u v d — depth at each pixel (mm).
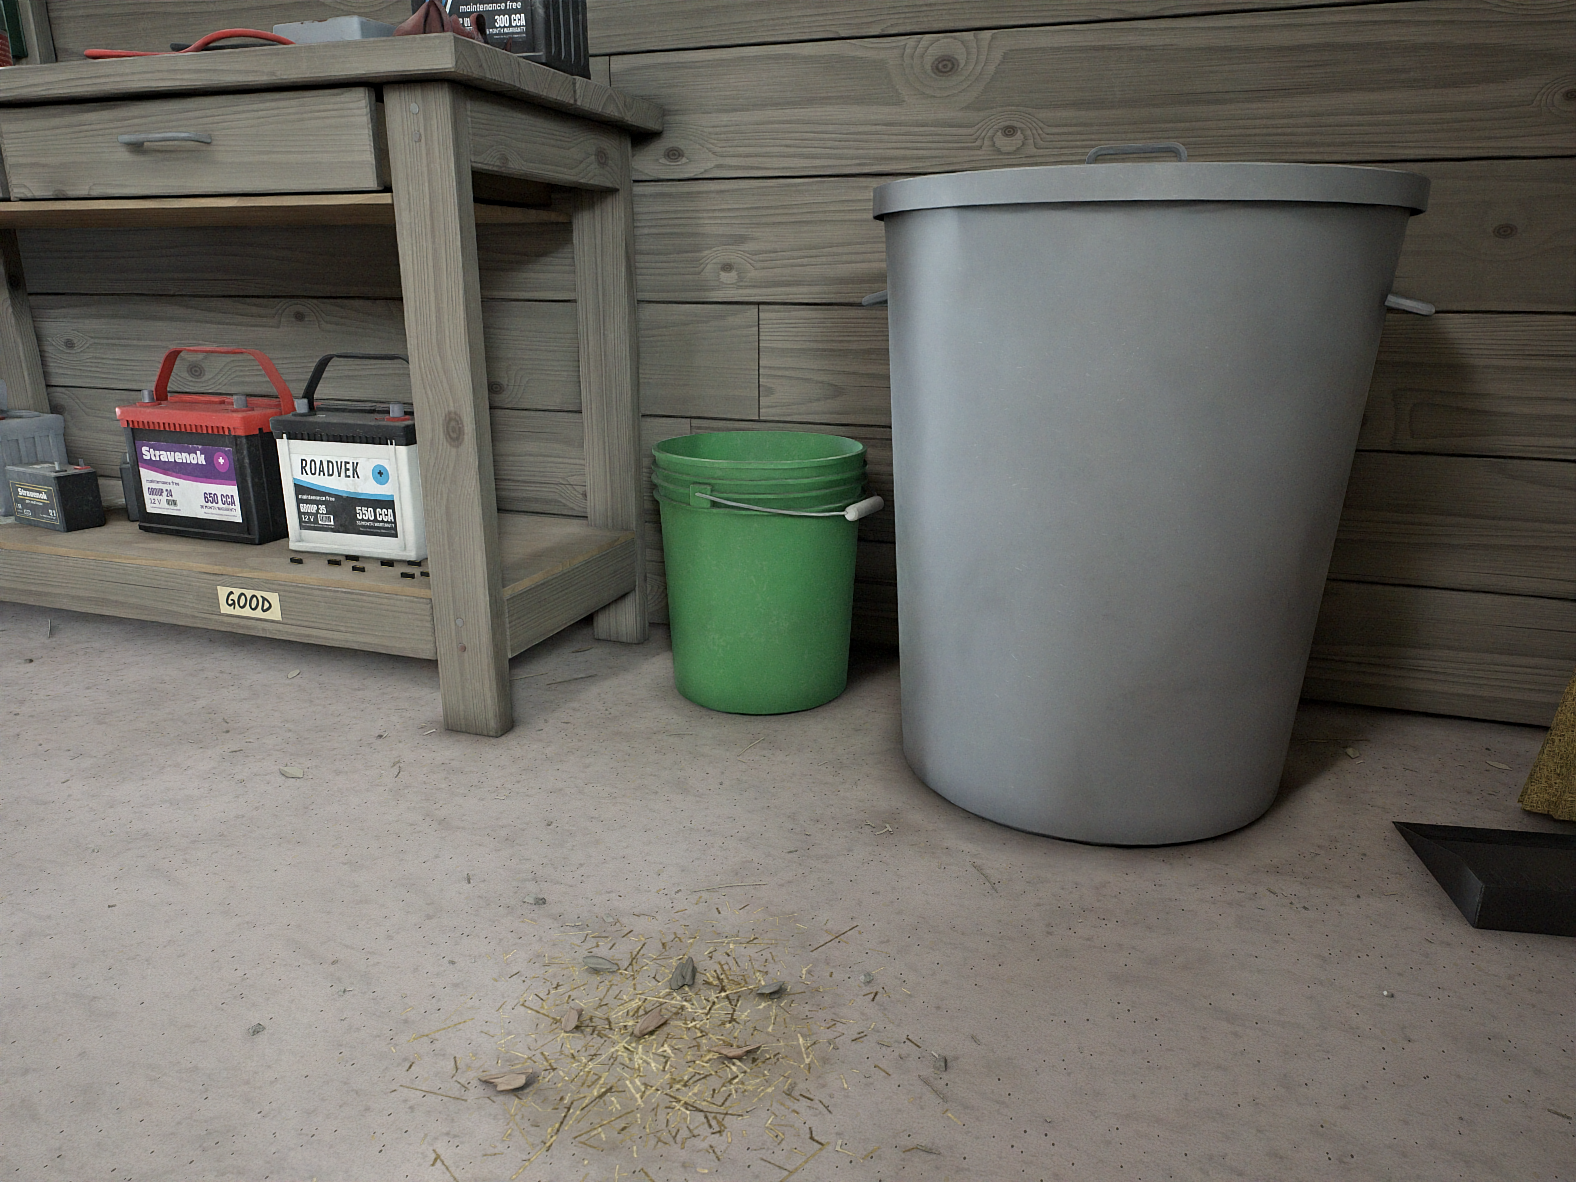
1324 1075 837
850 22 1526
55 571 1635
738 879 1106
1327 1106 805
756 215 1643
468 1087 819
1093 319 984
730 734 1459
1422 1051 864
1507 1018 904
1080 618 1081
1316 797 1291
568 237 1754
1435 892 1090
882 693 1608
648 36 1625
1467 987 943
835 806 1261
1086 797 1145
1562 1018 904
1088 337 991
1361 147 1366
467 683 1433
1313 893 1087
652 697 1587
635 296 1682
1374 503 1471
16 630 1870
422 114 1232
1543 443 1388
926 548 1189
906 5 1496
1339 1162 754
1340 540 1497
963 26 1480
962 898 1074
